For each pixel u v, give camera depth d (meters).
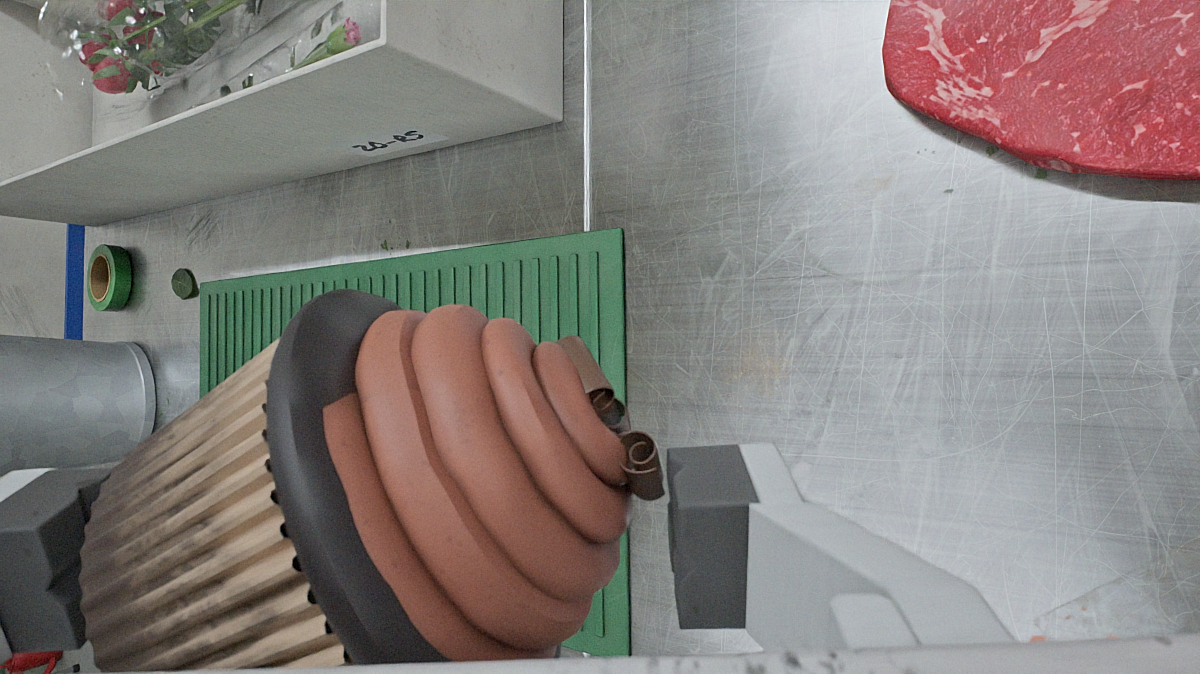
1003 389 0.318
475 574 0.075
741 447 0.092
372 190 0.570
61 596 0.083
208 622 0.074
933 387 0.335
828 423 0.362
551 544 0.080
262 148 0.524
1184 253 0.283
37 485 0.089
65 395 0.696
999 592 0.317
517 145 0.484
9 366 0.666
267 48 0.654
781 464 0.087
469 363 0.084
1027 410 0.313
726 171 0.397
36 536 0.080
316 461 0.071
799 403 0.371
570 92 0.460
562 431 0.084
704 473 0.086
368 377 0.080
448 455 0.077
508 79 0.417
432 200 0.531
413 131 0.482
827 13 0.367
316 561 0.068
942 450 0.332
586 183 0.452
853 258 0.357
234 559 0.072
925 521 0.335
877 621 0.059
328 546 0.068
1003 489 0.318
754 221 0.387
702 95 0.406
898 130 0.346
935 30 0.321
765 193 0.384
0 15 0.794
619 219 0.436
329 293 0.093
